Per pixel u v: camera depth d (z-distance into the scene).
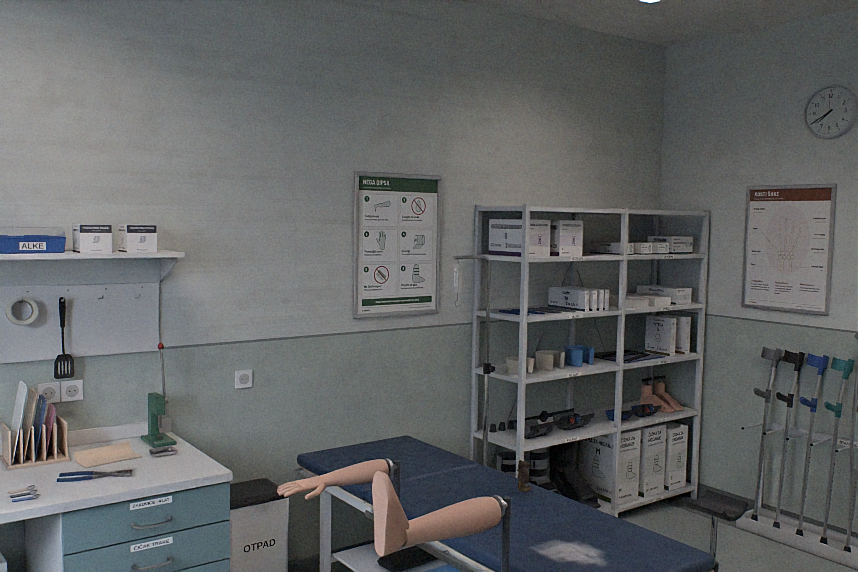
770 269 4.863
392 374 4.299
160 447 3.346
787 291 4.781
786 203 4.767
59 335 3.286
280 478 3.950
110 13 3.324
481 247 4.598
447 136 4.395
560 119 4.890
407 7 4.179
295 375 3.956
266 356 3.857
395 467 3.093
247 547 3.534
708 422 5.256
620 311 4.712
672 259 5.437
